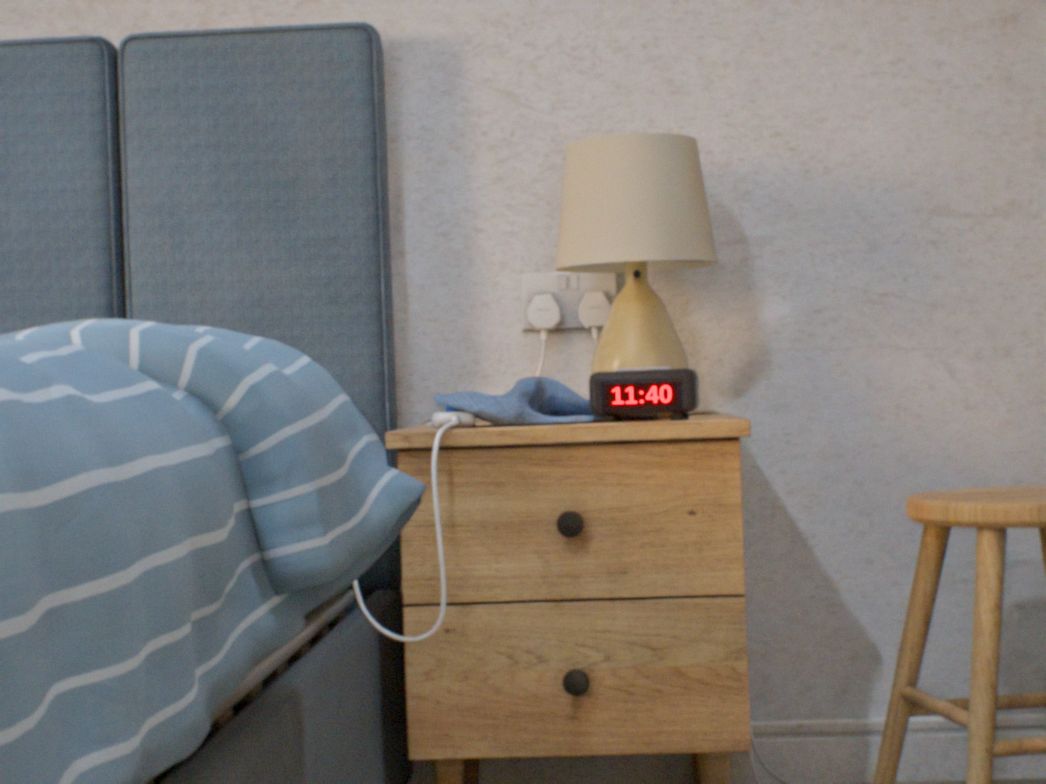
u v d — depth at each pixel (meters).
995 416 2.412
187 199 2.376
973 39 2.413
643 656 2.037
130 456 0.974
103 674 0.862
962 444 2.414
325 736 1.714
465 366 2.453
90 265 2.387
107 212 2.392
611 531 2.039
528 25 2.448
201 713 1.032
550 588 2.043
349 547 1.382
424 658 2.051
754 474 2.431
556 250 2.446
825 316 2.425
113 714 0.869
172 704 0.982
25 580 0.758
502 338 2.450
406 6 2.457
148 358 1.291
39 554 0.806
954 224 2.415
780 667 2.429
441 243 2.455
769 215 2.429
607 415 2.086
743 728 2.030
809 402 2.426
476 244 2.452
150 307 2.384
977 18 2.412
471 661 2.048
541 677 2.043
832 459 2.425
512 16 2.449
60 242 2.387
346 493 1.407
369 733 2.017
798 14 2.426
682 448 2.034
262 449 1.292
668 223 2.187
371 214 2.368
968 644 2.414
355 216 2.365
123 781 0.869
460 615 2.049
